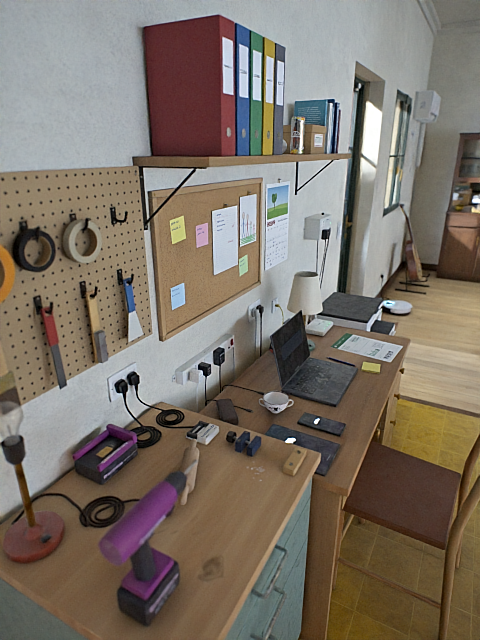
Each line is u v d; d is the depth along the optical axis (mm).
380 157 3891
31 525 921
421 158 5907
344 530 1715
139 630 764
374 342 2167
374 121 3702
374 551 1897
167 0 1184
